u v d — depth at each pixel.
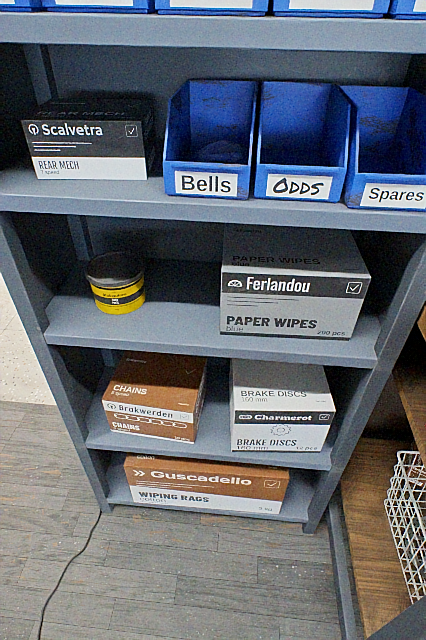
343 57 0.568
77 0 0.362
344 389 0.867
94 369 0.966
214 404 0.951
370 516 0.954
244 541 1.062
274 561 1.026
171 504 1.043
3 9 0.364
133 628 0.915
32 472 1.206
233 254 0.598
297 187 0.460
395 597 0.827
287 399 0.769
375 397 0.667
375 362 0.614
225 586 0.981
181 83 0.610
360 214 0.455
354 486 1.011
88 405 0.943
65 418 0.804
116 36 0.363
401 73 0.574
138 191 0.492
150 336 0.643
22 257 0.566
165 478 0.946
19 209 0.494
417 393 0.684
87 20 0.357
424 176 0.424
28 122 0.471
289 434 0.804
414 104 0.518
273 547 1.052
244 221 0.475
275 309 0.603
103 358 1.025
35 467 1.218
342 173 0.445
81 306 0.701
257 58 0.579
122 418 0.846
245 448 0.842
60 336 0.643
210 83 0.564
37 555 1.030
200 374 0.868
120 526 1.088
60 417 1.361
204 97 0.577
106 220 0.782
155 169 0.553
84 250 0.804
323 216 0.461
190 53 0.582
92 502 1.138
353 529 0.930
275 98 0.573
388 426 1.160
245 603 0.955
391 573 0.861
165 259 0.827
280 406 0.755
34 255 0.648
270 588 0.979
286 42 0.354
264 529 1.086
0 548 1.042
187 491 0.984
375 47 0.350
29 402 1.409
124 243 0.814
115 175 0.515
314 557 1.034
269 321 0.620
